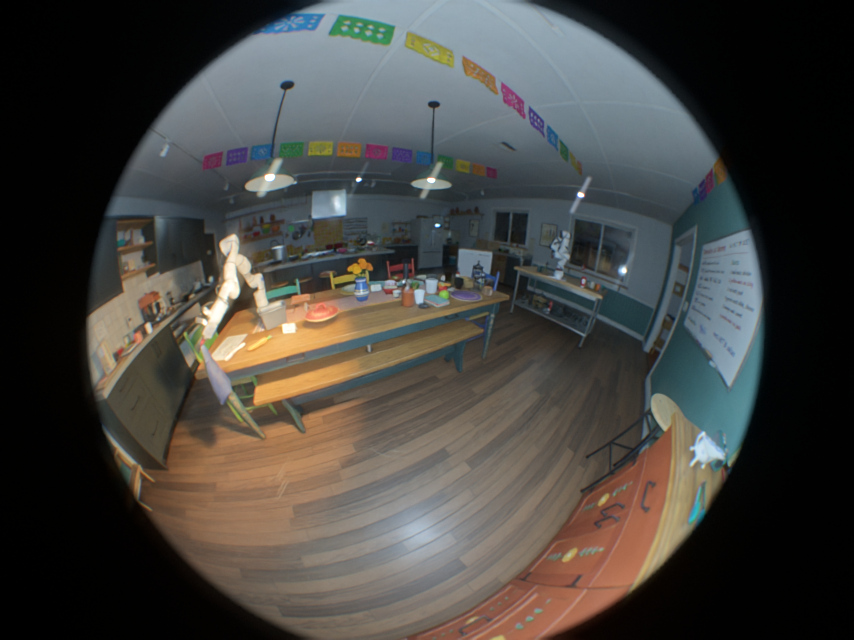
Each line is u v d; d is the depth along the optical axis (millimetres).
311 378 1051
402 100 865
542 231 3983
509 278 4682
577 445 969
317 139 1303
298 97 504
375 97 781
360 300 1424
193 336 653
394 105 935
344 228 4944
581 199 2653
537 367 1880
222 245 568
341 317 1178
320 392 1187
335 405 1383
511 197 4325
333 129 1183
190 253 1313
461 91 712
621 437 874
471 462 1007
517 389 1603
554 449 995
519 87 510
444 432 1232
